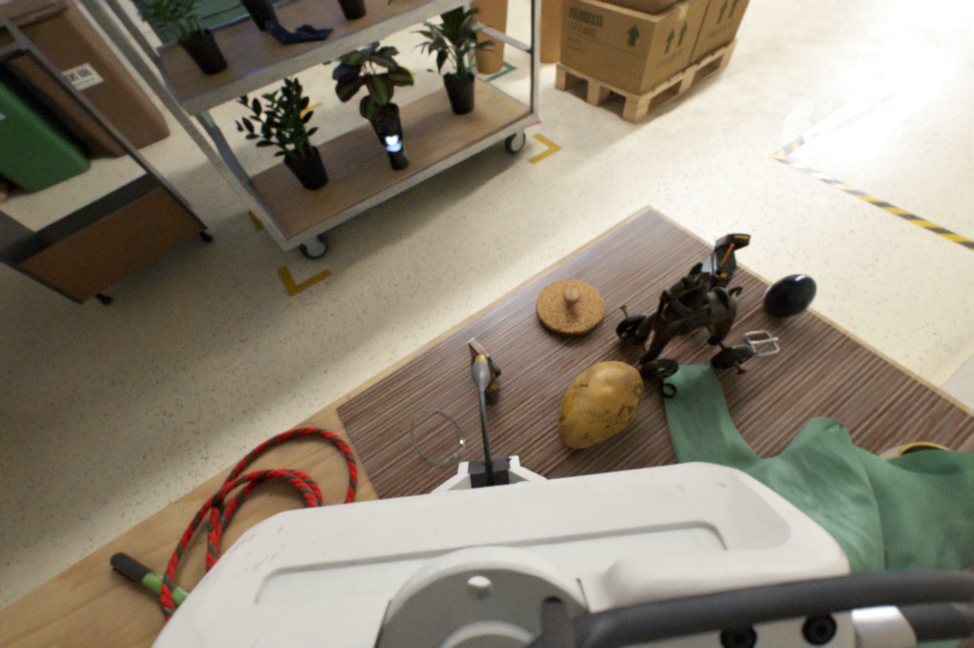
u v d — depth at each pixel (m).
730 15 1.842
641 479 0.142
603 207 1.632
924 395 0.388
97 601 0.382
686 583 0.082
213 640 0.095
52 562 1.122
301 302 1.552
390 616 0.093
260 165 2.145
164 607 0.353
